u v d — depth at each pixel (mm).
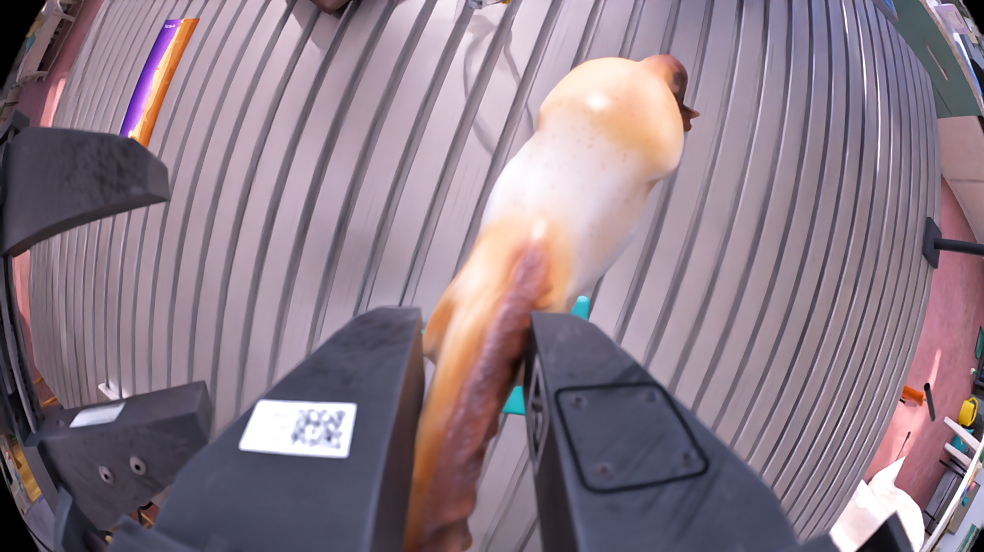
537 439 77
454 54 296
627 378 76
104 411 68
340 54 291
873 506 828
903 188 321
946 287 1213
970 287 1238
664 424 64
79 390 321
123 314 309
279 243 309
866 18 289
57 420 54
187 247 305
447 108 301
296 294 314
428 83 297
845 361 343
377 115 304
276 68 289
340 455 53
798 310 332
